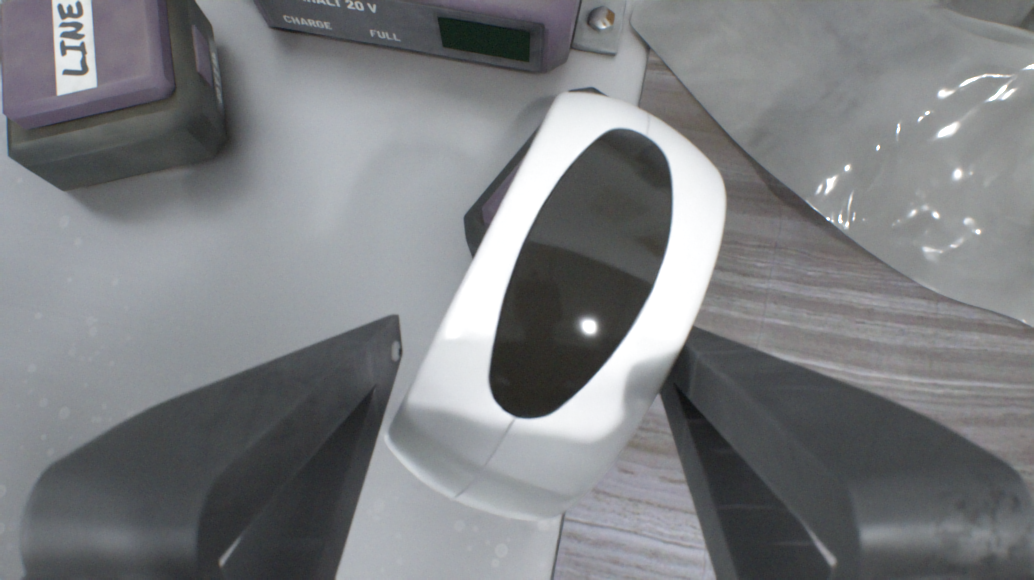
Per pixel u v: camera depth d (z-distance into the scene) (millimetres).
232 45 335
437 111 326
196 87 292
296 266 309
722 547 109
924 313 298
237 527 79
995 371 292
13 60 271
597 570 275
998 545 69
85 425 293
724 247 306
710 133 319
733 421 101
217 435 84
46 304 306
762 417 91
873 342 295
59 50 272
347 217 314
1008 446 285
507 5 286
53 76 269
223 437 83
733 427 102
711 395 110
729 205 311
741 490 114
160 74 272
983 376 292
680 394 128
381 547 281
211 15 340
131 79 269
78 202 317
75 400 296
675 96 323
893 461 75
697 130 319
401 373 297
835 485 73
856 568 70
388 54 333
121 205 317
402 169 319
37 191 319
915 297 300
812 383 99
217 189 318
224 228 313
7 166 322
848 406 91
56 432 293
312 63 333
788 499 85
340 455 120
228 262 310
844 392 95
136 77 269
